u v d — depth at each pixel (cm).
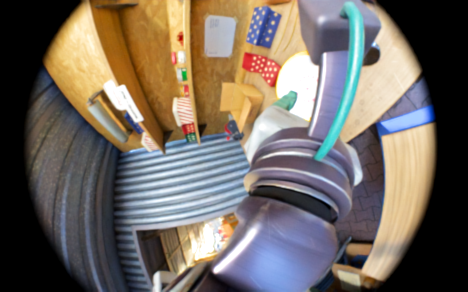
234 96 56.9
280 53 28.6
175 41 29.3
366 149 43.1
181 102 51.8
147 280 25.3
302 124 5.7
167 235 121.8
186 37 21.4
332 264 30.6
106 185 48.0
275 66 31.3
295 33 19.1
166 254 82.9
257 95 44.8
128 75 27.2
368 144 41.1
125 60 22.6
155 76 39.5
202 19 24.3
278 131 5.3
